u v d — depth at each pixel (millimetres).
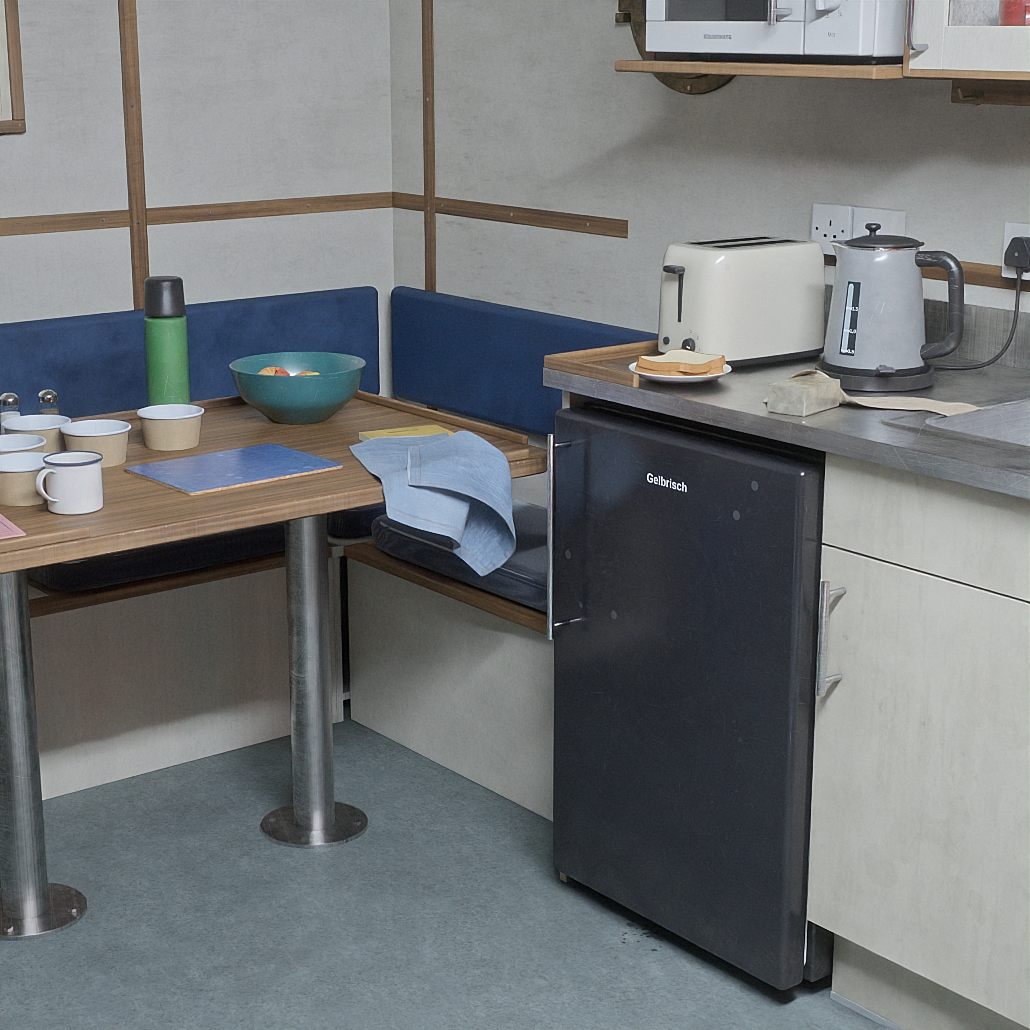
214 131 4057
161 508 2859
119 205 3955
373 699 3978
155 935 3108
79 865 3365
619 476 2948
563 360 3013
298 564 3362
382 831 3504
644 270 3729
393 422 3463
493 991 2928
